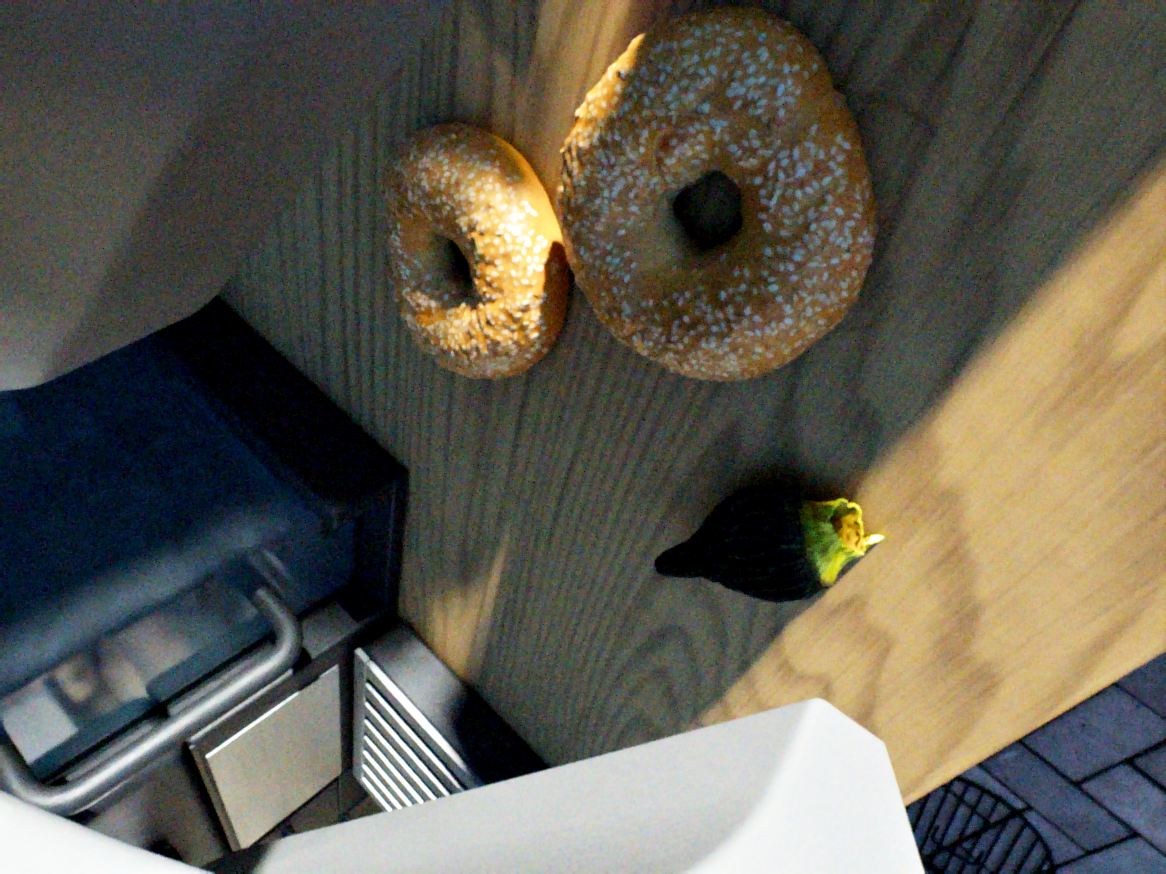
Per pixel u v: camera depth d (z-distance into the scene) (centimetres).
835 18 16.3
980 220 16.2
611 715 37.4
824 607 24.5
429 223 25.7
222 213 8.4
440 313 27.9
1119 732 113.0
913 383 18.9
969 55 15.0
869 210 16.8
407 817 6.1
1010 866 139.8
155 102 6.1
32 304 7.8
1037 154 14.9
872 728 25.5
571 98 22.1
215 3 5.5
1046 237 15.5
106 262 7.7
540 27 21.7
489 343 26.0
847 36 16.3
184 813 47.1
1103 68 13.6
